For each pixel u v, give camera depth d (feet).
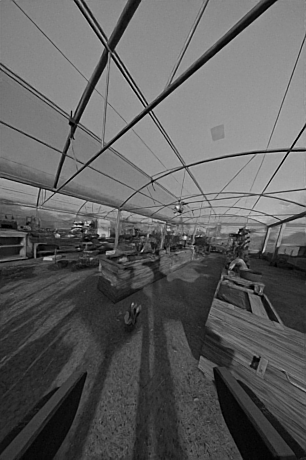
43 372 2.238
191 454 1.527
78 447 1.508
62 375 2.217
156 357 2.685
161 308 4.458
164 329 3.490
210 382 2.305
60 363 2.407
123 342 2.976
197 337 3.310
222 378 0.172
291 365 1.699
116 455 1.476
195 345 3.062
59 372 2.259
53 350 2.644
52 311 3.828
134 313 3.362
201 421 1.807
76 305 4.218
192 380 2.306
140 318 3.851
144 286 5.987
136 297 5.055
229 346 2.106
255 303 4.387
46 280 5.892
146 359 2.624
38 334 2.994
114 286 4.475
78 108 4.860
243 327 2.363
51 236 9.797
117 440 1.582
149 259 5.796
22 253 8.809
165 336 3.255
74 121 5.245
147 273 5.978
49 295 4.669
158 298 5.125
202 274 8.946
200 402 2.014
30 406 1.811
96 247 12.275
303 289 7.641
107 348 2.790
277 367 1.670
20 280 5.666
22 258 8.482
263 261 17.501
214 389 2.204
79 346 2.781
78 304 4.281
